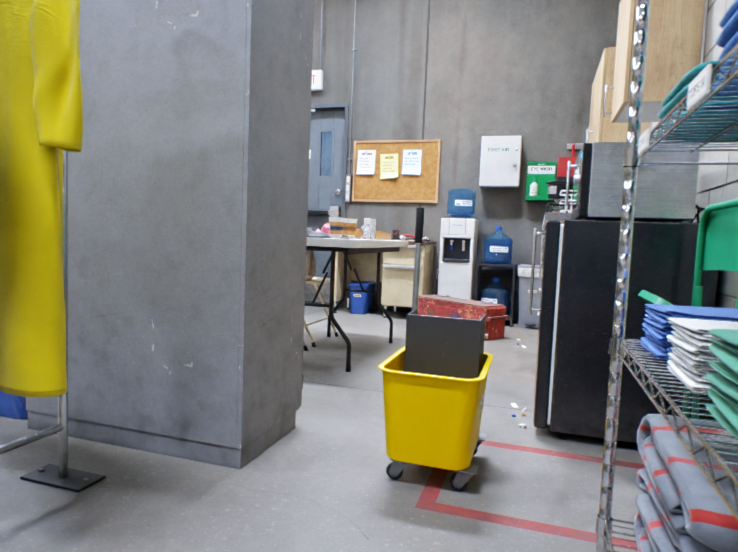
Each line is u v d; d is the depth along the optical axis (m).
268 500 1.505
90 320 1.838
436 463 1.584
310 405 2.359
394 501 1.528
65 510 1.409
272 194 1.778
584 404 2.011
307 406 2.343
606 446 1.156
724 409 0.587
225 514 1.421
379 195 5.446
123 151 1.755
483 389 1.745
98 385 1.844
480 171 4.993
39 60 1.079
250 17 1.587
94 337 1.837
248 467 1.711
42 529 1.317
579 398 2.015
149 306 1.759
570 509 1.523
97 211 1.801
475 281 4.861
